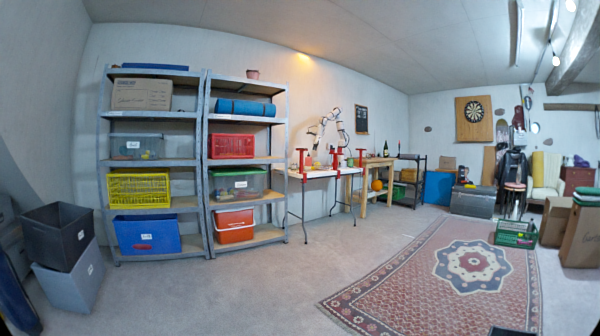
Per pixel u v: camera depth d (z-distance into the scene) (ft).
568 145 3.713
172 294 2.983
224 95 6.312
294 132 7.989
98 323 1.193
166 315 2.311
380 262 4.839
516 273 2.292
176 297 2.930
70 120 3.122
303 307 3.246
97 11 2.705
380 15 4.963
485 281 2.681
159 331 1.844
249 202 5.543
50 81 1.794
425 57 7.264
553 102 4.535
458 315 2.089
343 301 3.364
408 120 13.999
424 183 9.831
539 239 2.900
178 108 5.437
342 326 2.626
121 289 2.436
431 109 12.427
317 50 7.915
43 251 0.911
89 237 2.436
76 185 3.311
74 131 3.276
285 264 4.970
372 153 10.817
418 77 9.879
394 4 4.281
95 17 2.889
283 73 7.609
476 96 9.284
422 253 4.894
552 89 3.950
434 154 12.334
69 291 1.088
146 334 1.633
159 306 2.478
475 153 9.705
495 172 8.432
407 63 8.273
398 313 2.721
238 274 4.298
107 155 4.075
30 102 1.156
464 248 4.517
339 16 5.314
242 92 6.621
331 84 9.116
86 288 1.561
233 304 3.153
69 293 1.071
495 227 5.175
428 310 2.557
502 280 2.381
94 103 3.692
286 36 6.735
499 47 4.441
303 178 5.957
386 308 2.948
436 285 3.269
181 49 5.293
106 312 1.576
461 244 4.815
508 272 2.515
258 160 5.692
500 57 5.064
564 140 3.995
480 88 9.095
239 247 5.337
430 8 4.004
